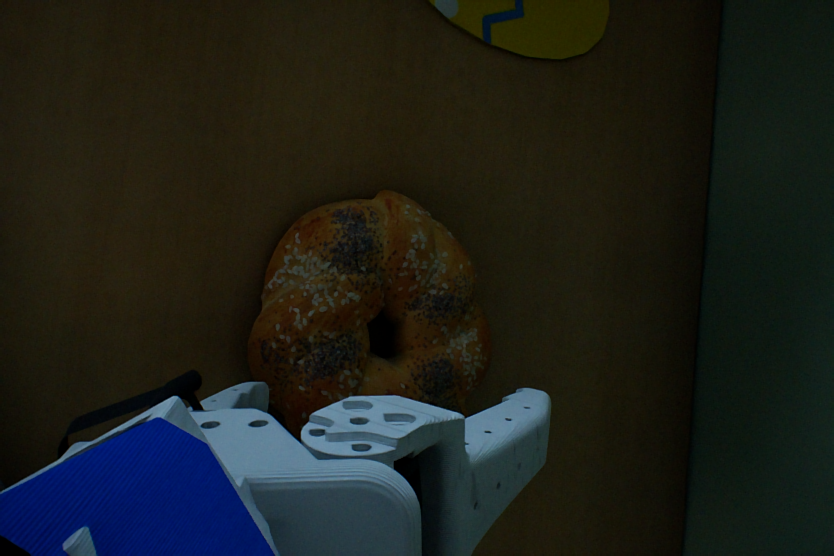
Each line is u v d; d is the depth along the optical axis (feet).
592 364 1.070
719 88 1.181
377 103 0.945
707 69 1.170
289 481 0.374
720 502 1.086
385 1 0.953
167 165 0.842
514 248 1.022
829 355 0.957
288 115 0.899
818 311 0.978
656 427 1.114
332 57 0.923
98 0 0.816
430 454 0.470
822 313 0.973
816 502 0.950
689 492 1.141
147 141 0.834
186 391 0.493
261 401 0.670
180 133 0.848
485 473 0.504
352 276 0.839
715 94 1.187
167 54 0.844
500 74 1.019
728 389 1.096
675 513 1.125
